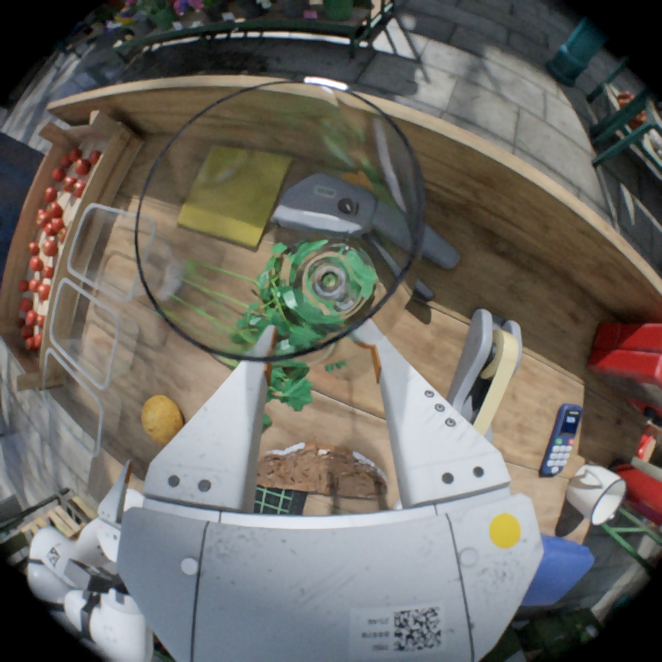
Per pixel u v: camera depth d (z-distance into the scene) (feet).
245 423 0.306
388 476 1.066
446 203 0.989
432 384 1.050
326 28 3.099
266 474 1.043
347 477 1.035
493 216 0.901
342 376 1.074
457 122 3.713
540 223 0.765
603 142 3.419
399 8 3.696
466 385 0.920
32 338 1.140
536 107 3.558
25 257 1.163
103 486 1.700
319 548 0.184
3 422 4.792
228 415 0.314
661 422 0.718
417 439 0.288
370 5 2.826
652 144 2.457
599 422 0.983
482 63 3.615
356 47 3.585
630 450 0.955
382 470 1.067
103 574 0.486
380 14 3.470
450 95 3.704
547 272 1.006
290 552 0.180
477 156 0.640
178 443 0.272
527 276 1.014
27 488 4.767
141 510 0.192
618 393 0.971
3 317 1.071
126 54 3.968
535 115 3.570
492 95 3.634
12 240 1.104
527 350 1.018
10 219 1.013
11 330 1.136
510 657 2.333
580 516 0.984
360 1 3.297
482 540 0.177
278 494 1.091
